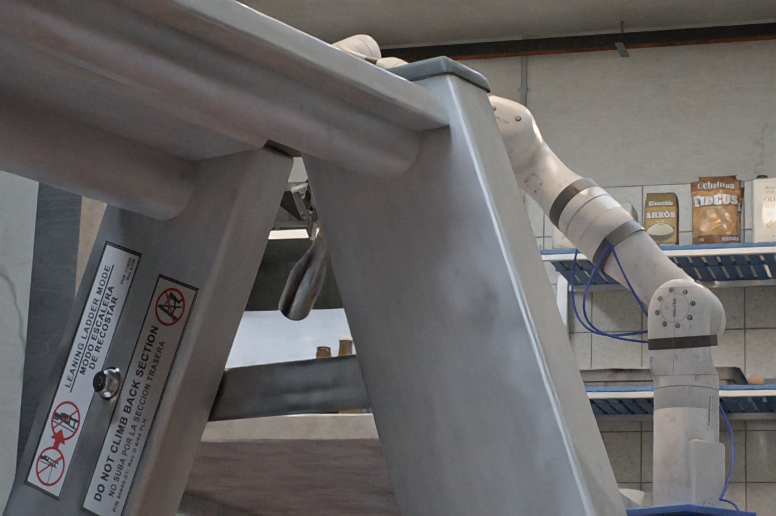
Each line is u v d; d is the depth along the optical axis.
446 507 0.781
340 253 0.844
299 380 0.885
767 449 5.496
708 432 2.646
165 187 0.896
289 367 0.890
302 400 0.881
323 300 10.816
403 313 0.816
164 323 0.903
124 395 0.910
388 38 6.071
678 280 2.695
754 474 5.490
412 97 0.802
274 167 0.902
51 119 0.840
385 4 5.779
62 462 0.927
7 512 0.945
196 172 0.911
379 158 0.815
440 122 0.815
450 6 5.777
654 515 2.621
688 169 5.753
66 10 0.669
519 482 0.761
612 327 5.708
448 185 0.815
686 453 2.632
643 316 5.689
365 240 0.837
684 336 2.668
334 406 0.868
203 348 0.898
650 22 5.853
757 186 5.266
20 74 0.792
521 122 2.877
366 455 2.837
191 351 0.893
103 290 0.934
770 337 5.567
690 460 2.626
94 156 0.860
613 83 5.884
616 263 2.787
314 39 0.758
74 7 0.671
